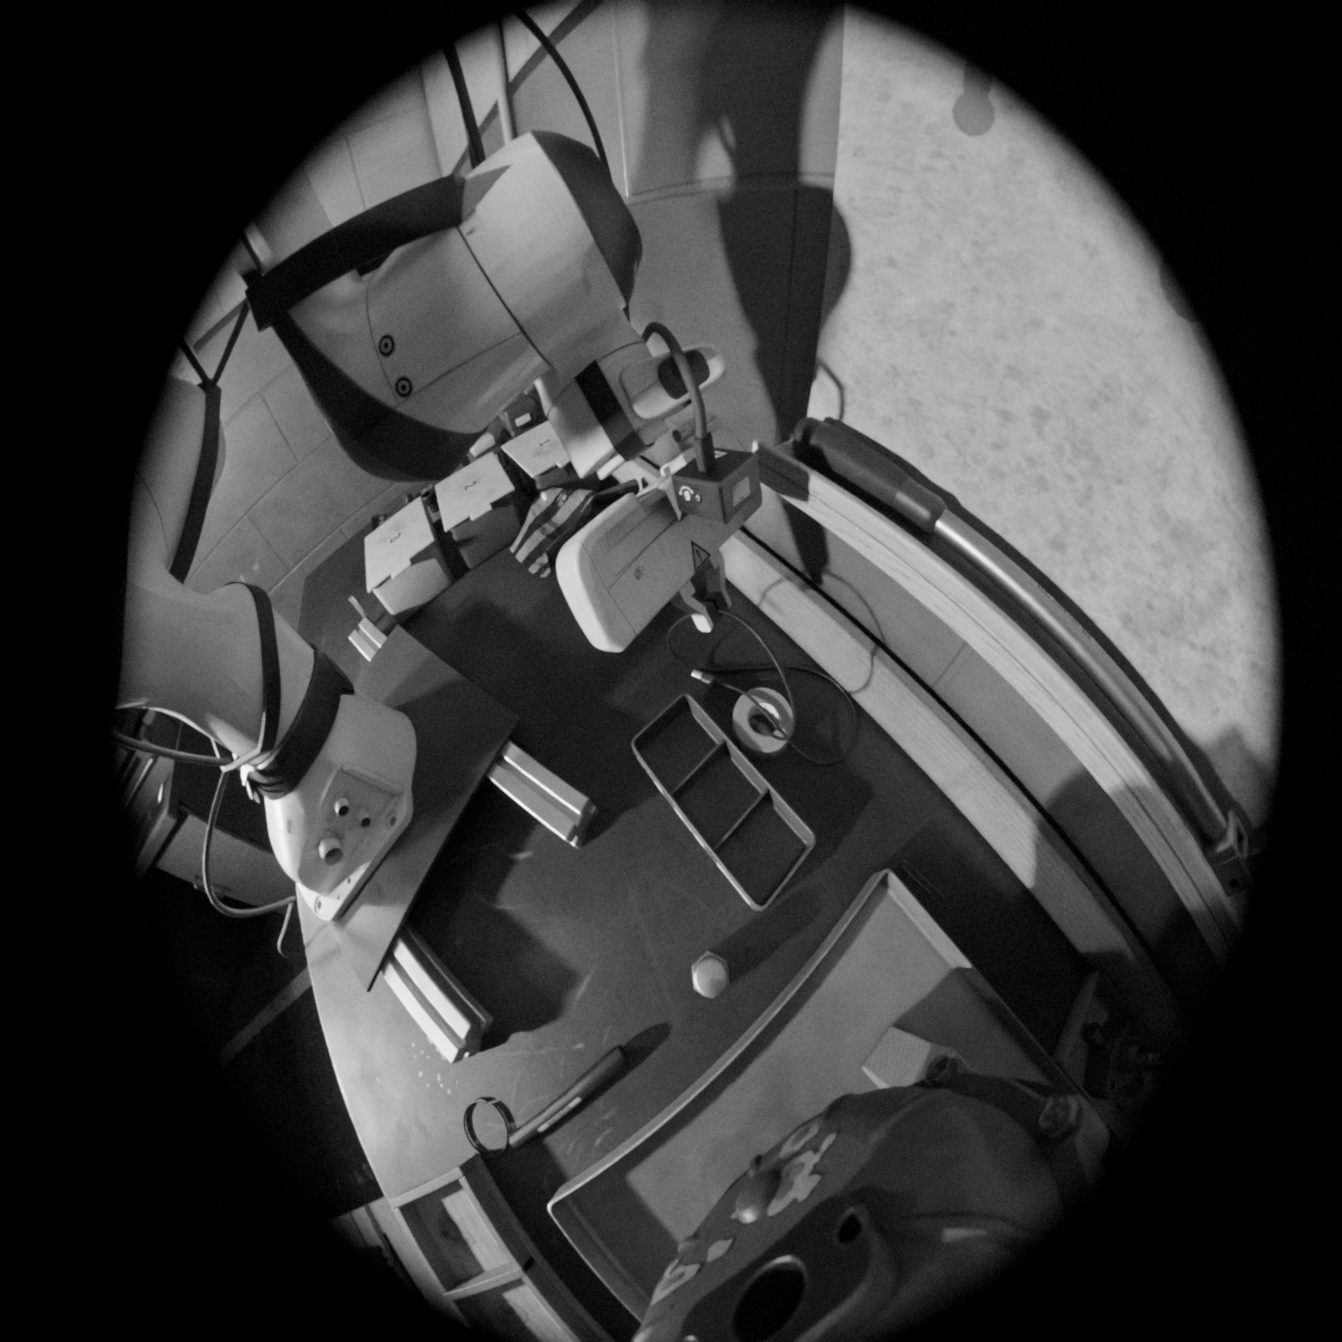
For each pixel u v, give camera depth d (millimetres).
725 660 435
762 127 148
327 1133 531
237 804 648
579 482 594
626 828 343
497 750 335
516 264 99
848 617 383
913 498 202
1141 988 159
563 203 89
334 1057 204
